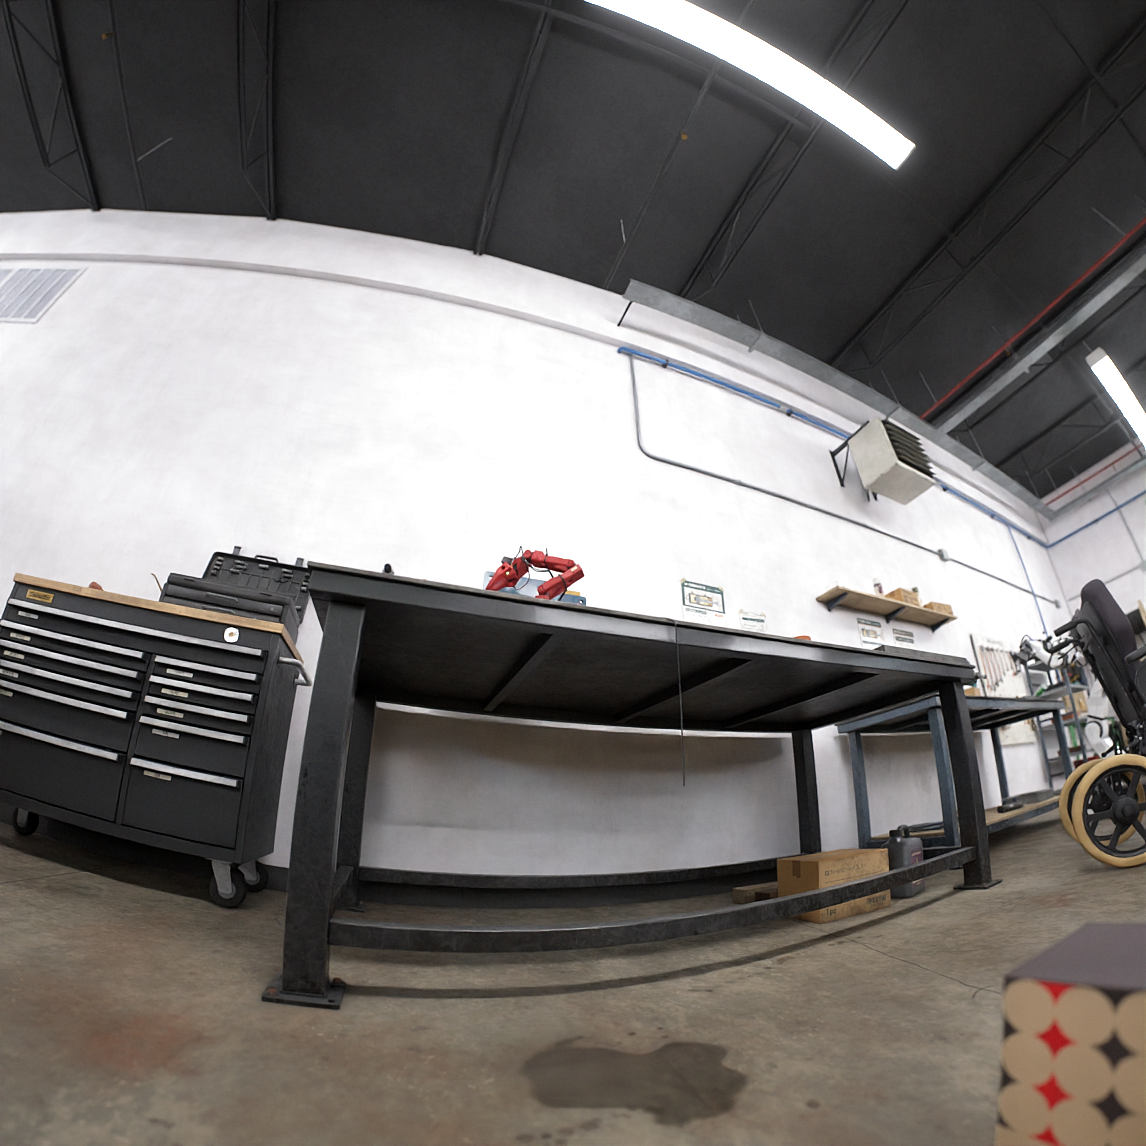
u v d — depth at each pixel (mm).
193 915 1016
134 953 656
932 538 4232
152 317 2419
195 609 1468
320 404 2567
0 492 1688
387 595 1047
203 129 2254
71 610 1295
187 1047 421
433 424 2758
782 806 2469
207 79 1936
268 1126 319
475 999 828
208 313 2574
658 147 2694
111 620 1346
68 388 2037
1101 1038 167
